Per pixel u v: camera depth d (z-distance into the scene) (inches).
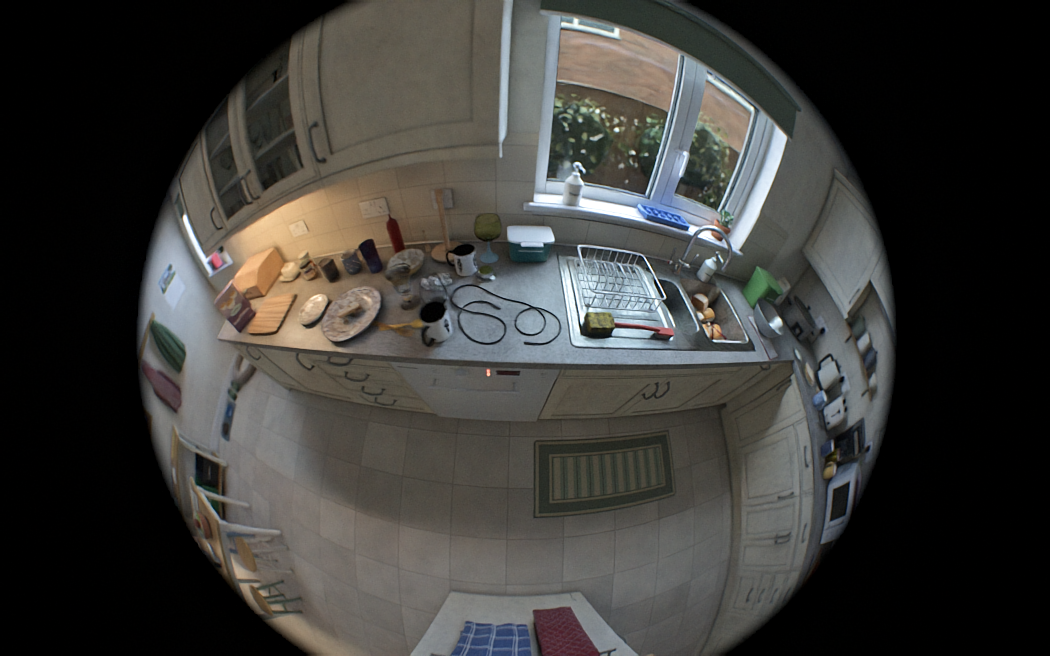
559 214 35.22
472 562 36.37
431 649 8.74
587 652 7.97
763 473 30.81
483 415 49.38
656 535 38.57
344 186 27.35
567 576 34.39
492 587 32.51
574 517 43.60
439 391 38.19
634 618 22.87
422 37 6.04
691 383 37.55
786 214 21.91
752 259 34.99
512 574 34.96
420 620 23.17
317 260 37.95
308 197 26.81
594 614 20.09
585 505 45.06
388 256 37.18
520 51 13.05
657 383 35.31
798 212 19.40
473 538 40.10
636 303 29.63
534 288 32.99
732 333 34.00
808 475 14.77
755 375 36.79
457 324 28.94
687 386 38.74
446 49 7.89
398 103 12.02
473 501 45.44
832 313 20.73
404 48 6.70
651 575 31.41
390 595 26.67
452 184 30.41
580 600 26.82
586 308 31.49
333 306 29.40
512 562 36.92
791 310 31.42
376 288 32.46
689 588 25.00
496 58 9.22
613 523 42.05
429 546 37.67
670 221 32.96
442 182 29.98
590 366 26.88
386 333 27.78
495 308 30.60
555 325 29.39
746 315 33.55
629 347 27.74
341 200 29.44
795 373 27.09
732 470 44.54
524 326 29.12
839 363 17.53
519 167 28.40
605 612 26.17
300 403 53.70
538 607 25.58
